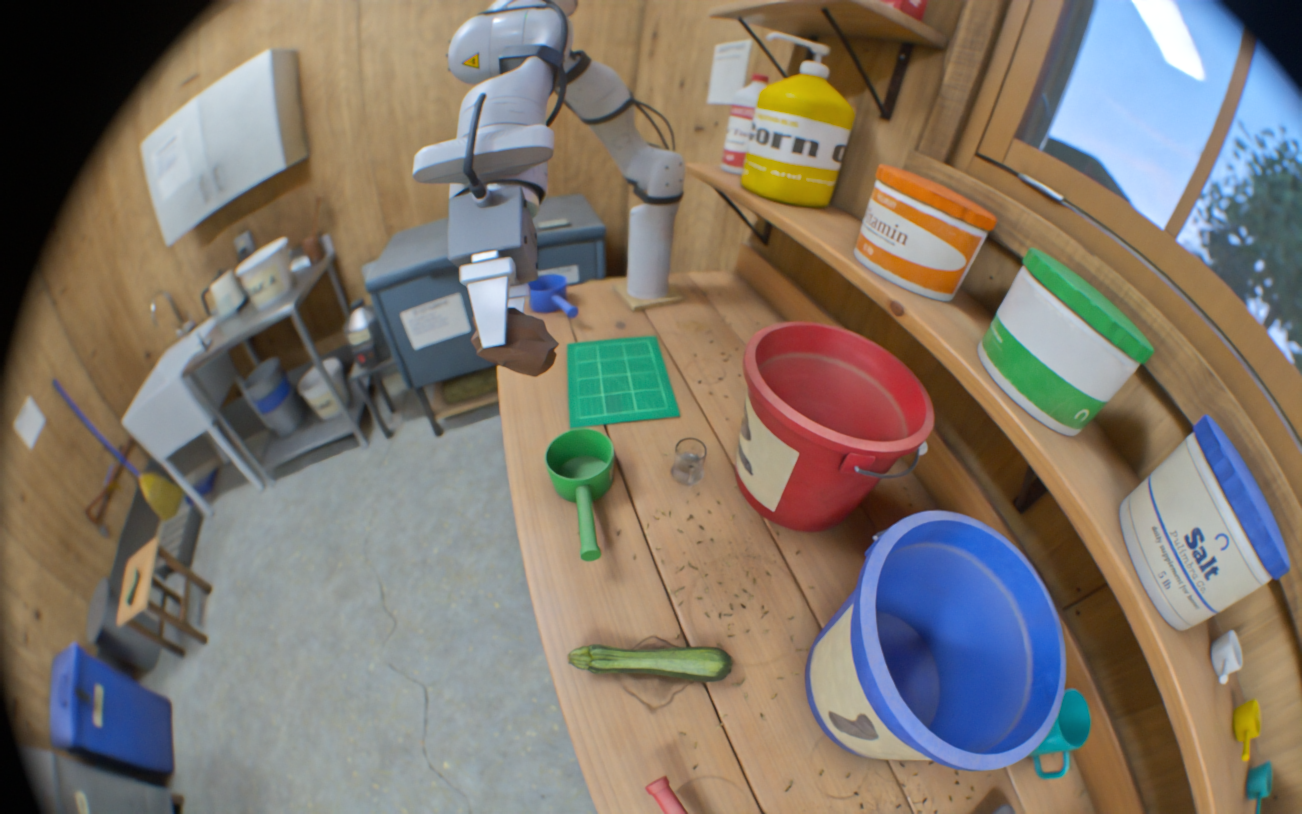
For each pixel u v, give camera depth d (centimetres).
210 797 57.4
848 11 23.7
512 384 65.2
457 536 143.8
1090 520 26.0
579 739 39.4
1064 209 28.1
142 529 84.4
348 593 122.5
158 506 93.7
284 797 75.3
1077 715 39.3
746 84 64.1
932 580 44.1
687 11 62.7
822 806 38.8
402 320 113.2
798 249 76.8
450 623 126.4
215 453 133.9
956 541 38.5
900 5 20.3
